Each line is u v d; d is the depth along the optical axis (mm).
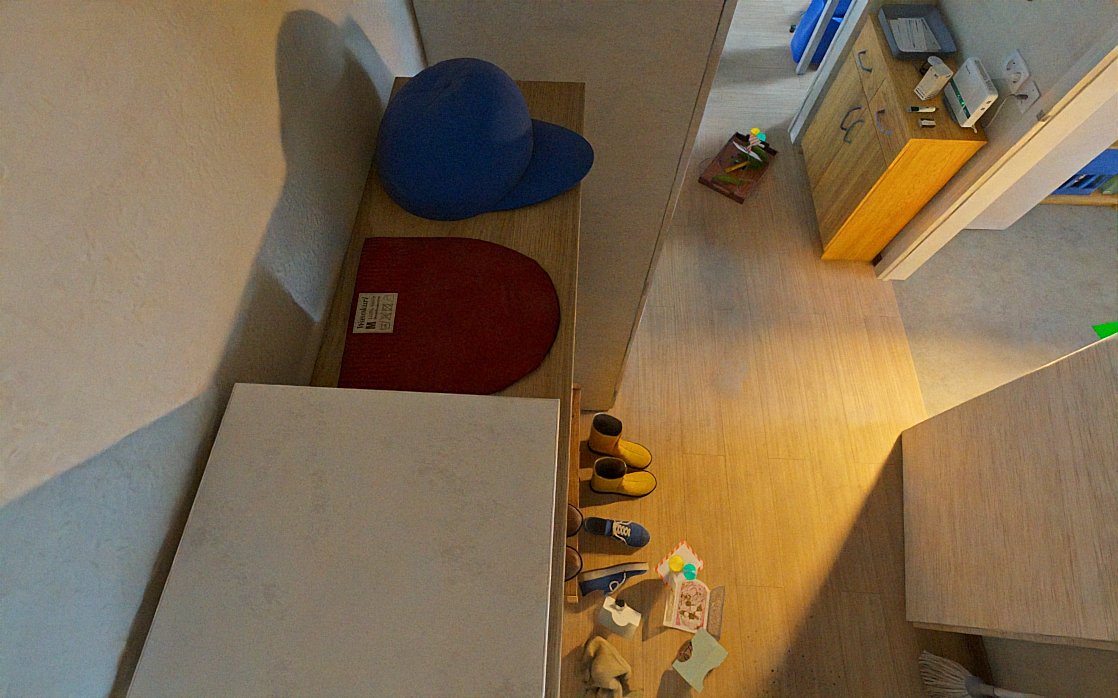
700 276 2744
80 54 261
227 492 344
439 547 329
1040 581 1503
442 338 517
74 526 270
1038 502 1572
